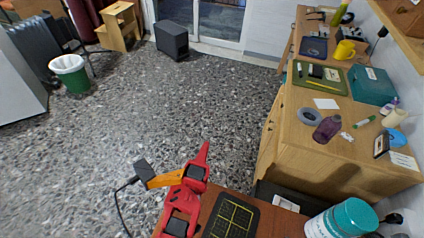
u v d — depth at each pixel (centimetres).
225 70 231.0
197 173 34.3
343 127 79.9
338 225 40.8
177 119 175.4
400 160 70.1
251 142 162.0
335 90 95.8
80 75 182.1
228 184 136.7
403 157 71.0
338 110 86.6
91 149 150.6
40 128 161.8
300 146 73.4
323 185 87.8
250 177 141.0
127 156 147.9
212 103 191.6
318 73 102.1
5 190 127.0
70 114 173.6
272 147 97.2
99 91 195.9
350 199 40.2
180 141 159.4
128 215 120.4
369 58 113.3
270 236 52.1
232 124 174.4
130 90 199.1
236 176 141.0
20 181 131.4
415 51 48.5
